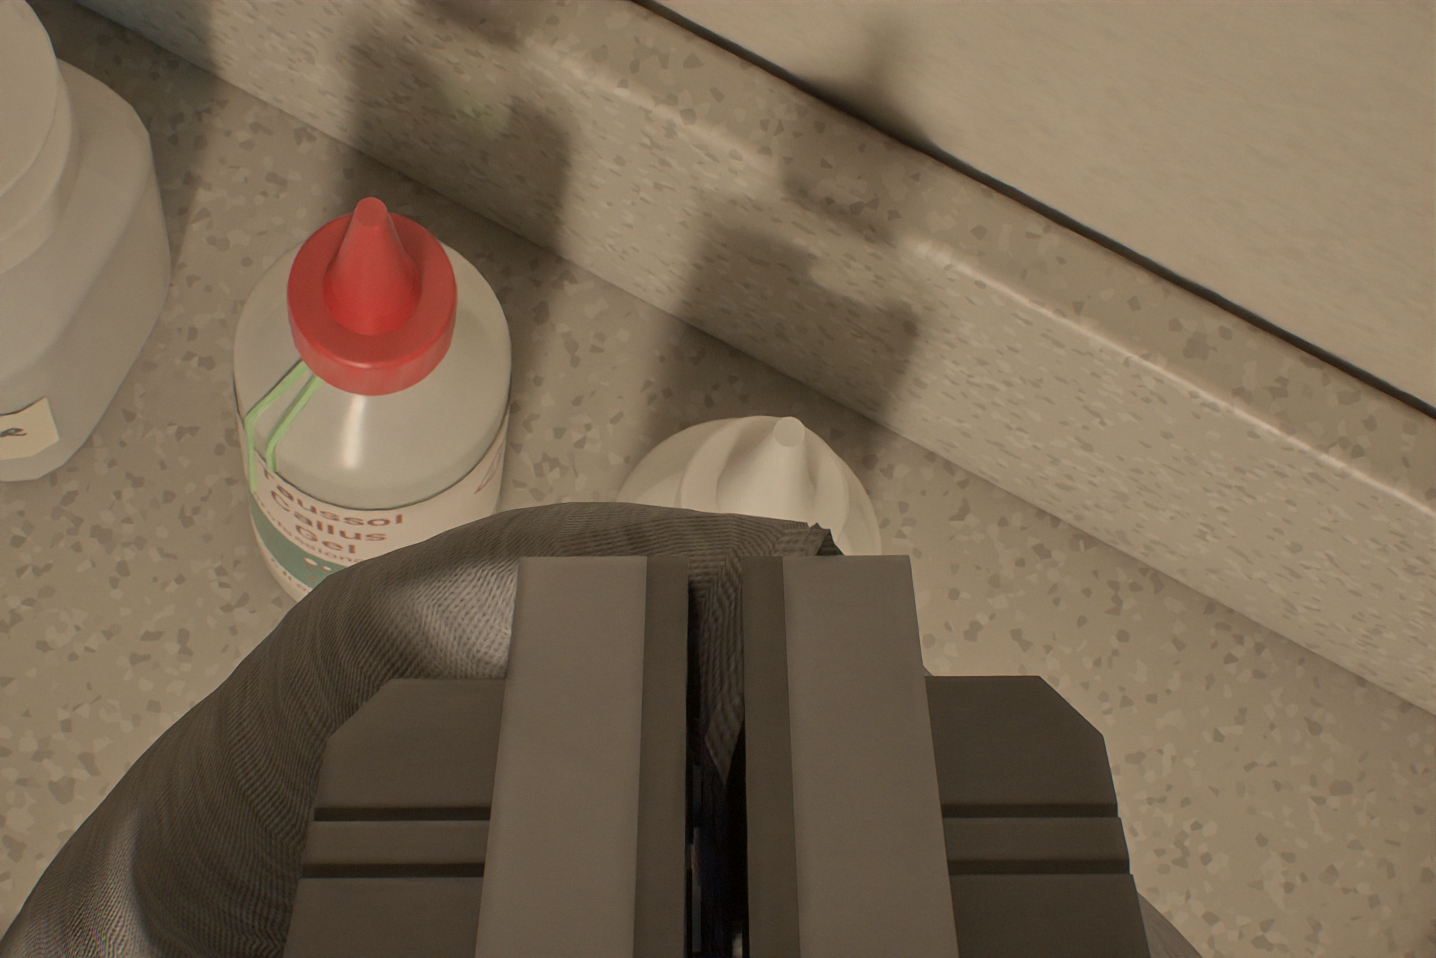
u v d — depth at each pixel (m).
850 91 0.578
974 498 0.658
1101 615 0.654
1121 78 0.527
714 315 0.649
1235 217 0.550
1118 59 0.522
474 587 0.163
